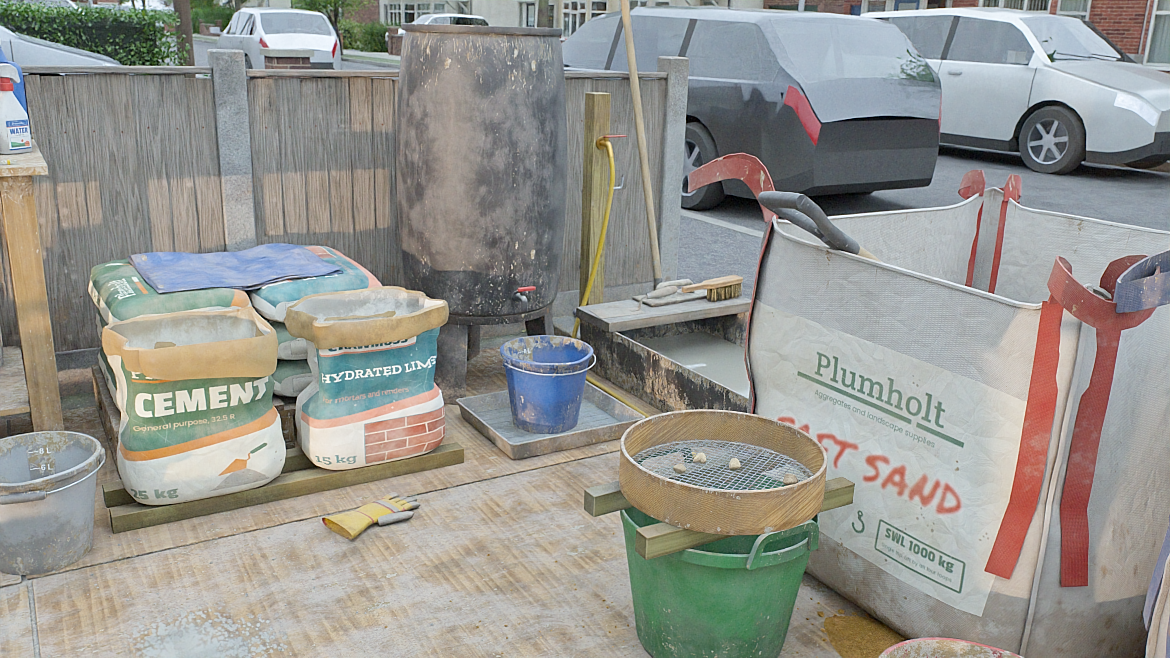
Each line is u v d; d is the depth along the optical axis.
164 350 2.296
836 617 2.140
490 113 3.002
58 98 3.023
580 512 2.574
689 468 2.033
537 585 2.230
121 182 3.175
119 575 2.218
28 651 1.944
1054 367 1.686
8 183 2.374
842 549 2.125
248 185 3.353
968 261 2.774
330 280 2.872
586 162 3.728
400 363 2.653
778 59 6.552
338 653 1.968
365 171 3.573
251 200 3.371
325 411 2.591
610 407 3.217
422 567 2.289
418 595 2.176
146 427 2.374
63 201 3.105
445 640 2.020
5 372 2.756
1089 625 1.841
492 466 2.827
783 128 6.533
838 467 2.129
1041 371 1.694
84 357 3.258
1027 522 1.781
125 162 3.164
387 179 3.623
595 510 1.908
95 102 3.076
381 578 2.239
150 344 2.524
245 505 2.542
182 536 2.393
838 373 2.141
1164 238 2.365
